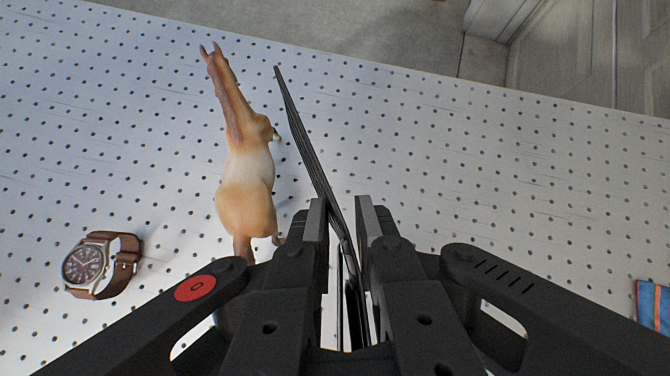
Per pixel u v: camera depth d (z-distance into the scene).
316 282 0.078
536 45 1.124
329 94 0.405
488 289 0.060
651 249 0.353
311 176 0.135
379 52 1.372
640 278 0.344
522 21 1.255
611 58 0.735
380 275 0.065
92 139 0.382
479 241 0.353
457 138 0.389
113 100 0.398
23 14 0.433
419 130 0.392
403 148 0.384
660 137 0.393
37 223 0.352
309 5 1.441
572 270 0.345
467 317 0.071
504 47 1.388
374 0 1.454
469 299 0.068
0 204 0.358
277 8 1.434
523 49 1.223
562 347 0.050
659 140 0.394
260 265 0.080
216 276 0.068
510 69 1.296
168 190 0.365
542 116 0.399
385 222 0.100
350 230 0.354
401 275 0.065
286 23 1.410
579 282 0.342
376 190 0.368
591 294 0.338
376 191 0.368
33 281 0.335
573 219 0.361
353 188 0.369
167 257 0.343
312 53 0.422
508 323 0.329
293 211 0.360
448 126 0.394
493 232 0.356
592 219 0.362
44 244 0.346
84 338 0.320
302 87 0.407
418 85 0.410
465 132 0.396
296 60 0.419
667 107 0.571
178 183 0.368
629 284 0.342
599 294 0.338
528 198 0.368
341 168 0.376
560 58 0.949
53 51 0.417
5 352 0.320
